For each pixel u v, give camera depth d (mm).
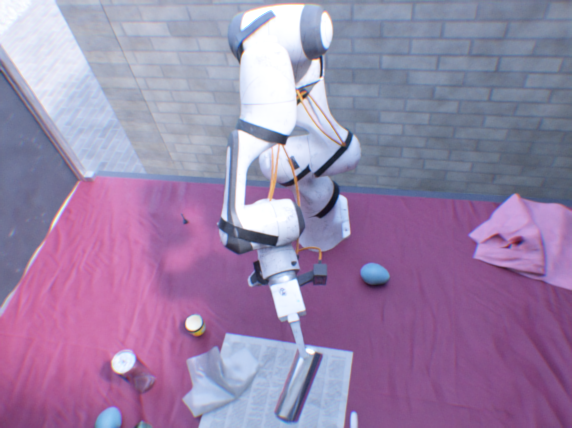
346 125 2027
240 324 1324
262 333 1299
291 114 935
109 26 1884
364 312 1296
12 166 1461
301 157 1161
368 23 1637
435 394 1144
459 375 1163
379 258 1392
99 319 1394
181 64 1958
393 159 2126
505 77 1687
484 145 1951
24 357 1352
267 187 1617
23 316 1435
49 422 1229
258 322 1320
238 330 1314
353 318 1290
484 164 2033
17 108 1453
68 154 1643
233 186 955
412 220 1457
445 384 1155
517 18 1513
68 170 1698
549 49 1571
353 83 1848
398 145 2053
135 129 2346
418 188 2242
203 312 1362
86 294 1453
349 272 1377
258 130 922
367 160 2167
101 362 1311
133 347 1325
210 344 1300
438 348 1210
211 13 1738
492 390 1133
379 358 1215
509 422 1087
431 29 1605
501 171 2044
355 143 1169
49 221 1632
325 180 1289
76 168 1697
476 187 2153
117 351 1324
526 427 1076
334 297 1335
